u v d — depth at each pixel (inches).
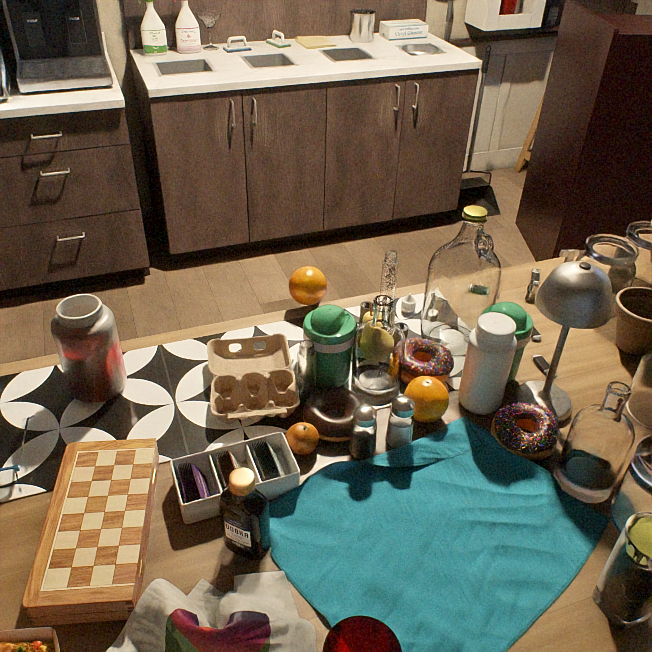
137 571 31.64
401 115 118.45
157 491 37.28
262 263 124.80
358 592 32.60
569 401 43.07
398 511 36.54
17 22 98.46
